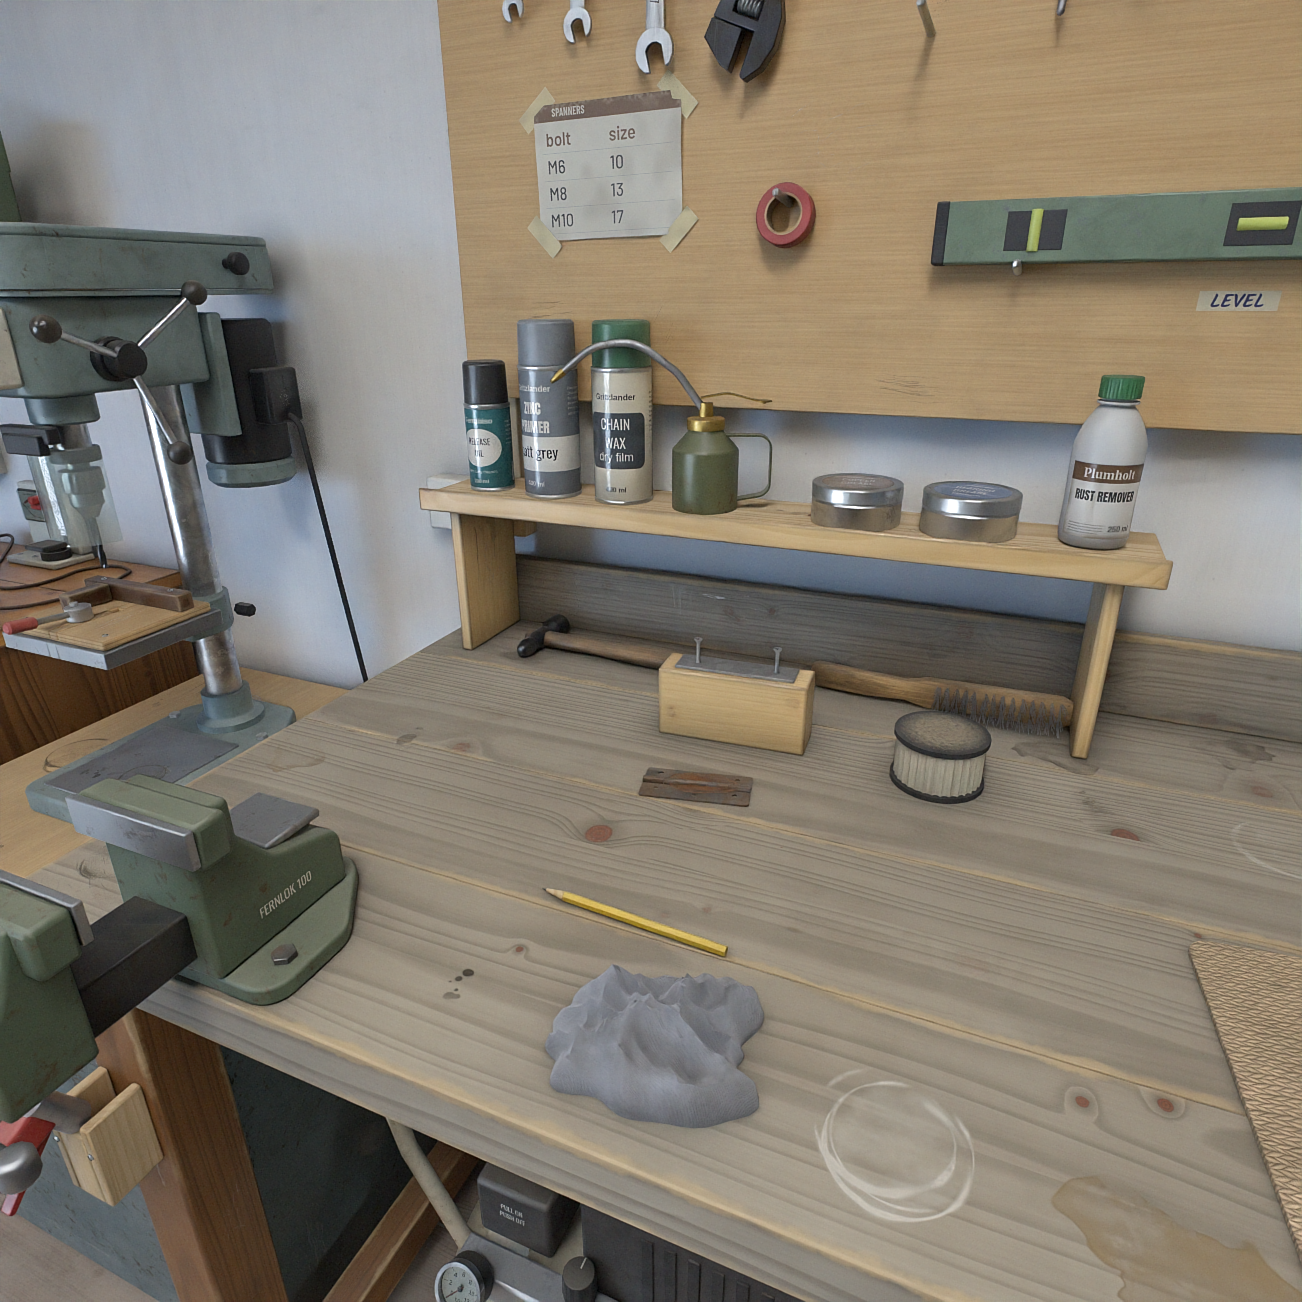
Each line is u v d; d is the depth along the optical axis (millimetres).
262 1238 882
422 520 1233
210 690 1202
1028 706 885
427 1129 510
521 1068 503
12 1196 662
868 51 778
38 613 1046
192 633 1057
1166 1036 521
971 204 769
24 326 877
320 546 1331
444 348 1117
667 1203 443
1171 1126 466
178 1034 745
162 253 972
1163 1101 480
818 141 820
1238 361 751
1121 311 772
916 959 583
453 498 993
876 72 782
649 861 684
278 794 779
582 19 853
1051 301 791
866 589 1005
